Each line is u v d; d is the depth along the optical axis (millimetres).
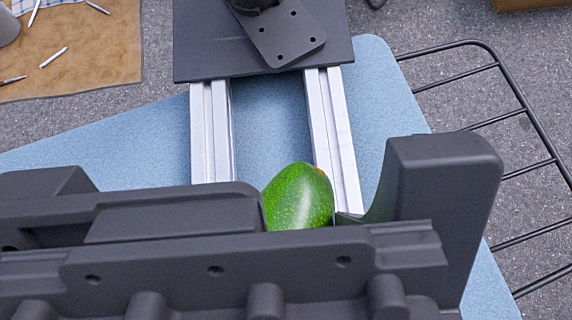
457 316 97
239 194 67
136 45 1519
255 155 418
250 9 399
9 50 1549
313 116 384
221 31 415
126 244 59
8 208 69
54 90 1476
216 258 57
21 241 71
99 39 1539
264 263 58
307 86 395
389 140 77
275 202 180
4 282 64
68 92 1470
